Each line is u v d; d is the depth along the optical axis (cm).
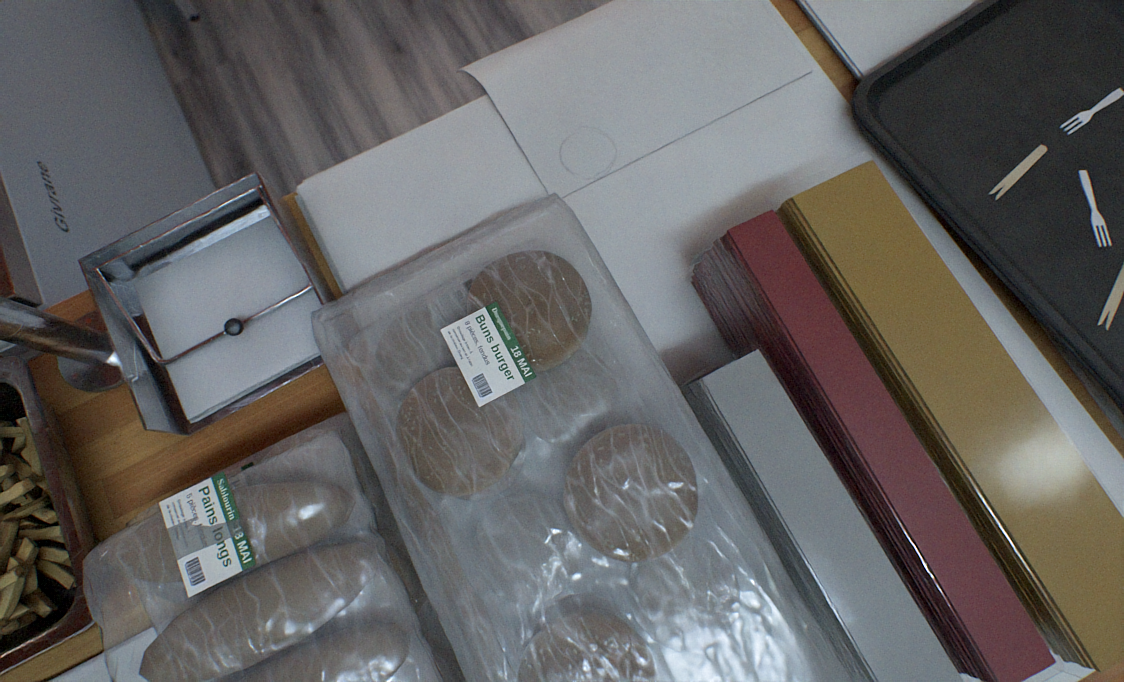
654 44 72.3
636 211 67.2
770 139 69.0
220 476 45.6
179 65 181.9
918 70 69.4
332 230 67.7
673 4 73.7
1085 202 65.0
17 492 57.9
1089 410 62.0
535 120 70.1
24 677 58.1
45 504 59.1
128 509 61.9
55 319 58.1
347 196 68.7
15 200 76.4
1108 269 63.0
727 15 73.1
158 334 65.0
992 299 63.7
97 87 118.9
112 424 64.1
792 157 68.4
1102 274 62.9
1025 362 62.0
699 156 68.7
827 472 47.6
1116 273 62.9
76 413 64.5
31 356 65.8
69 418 64.4
